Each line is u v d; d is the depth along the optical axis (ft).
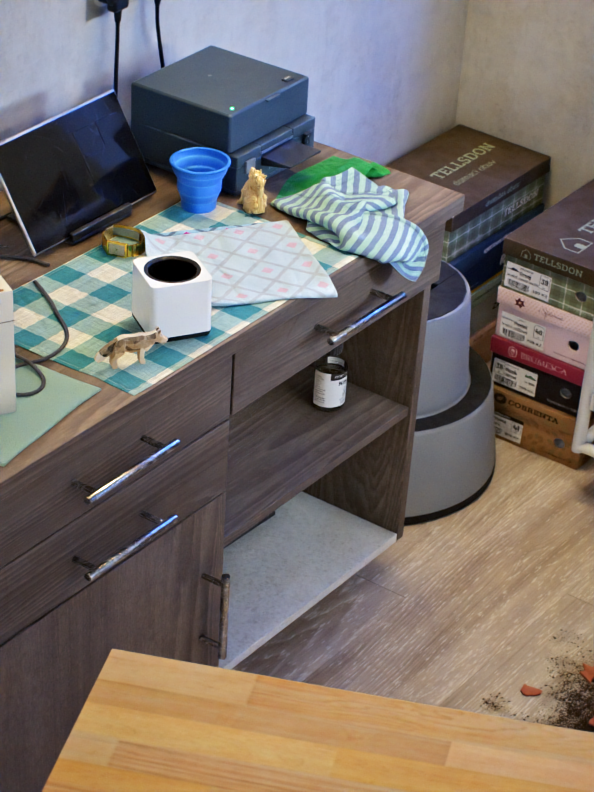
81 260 9.677
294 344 9.798
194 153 10.083
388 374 11.176
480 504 12.502
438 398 12.101
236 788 6.419
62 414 8.666
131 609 9.653
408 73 12.796
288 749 6.569
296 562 11.492
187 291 9.002
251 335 9.323
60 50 10.103
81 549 9.098
